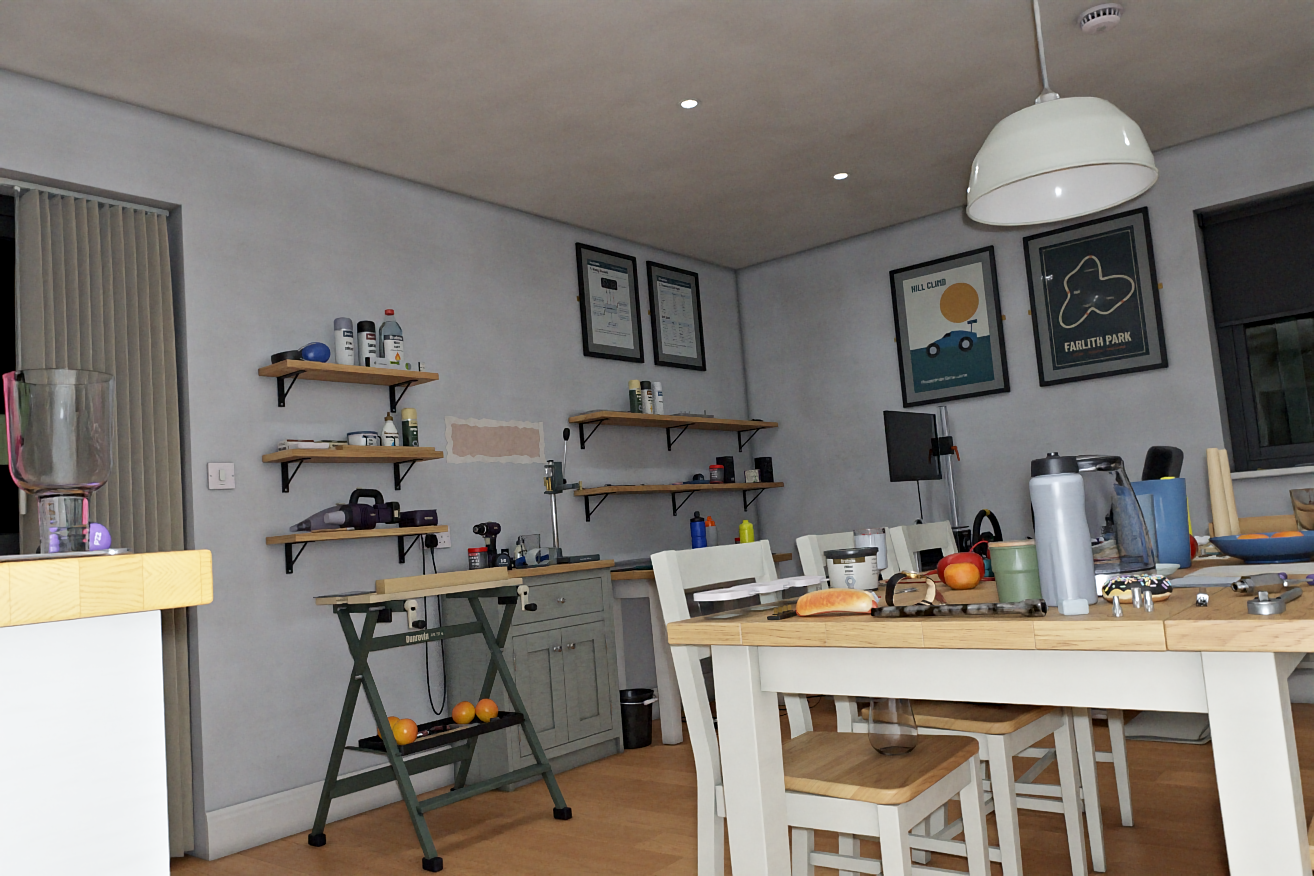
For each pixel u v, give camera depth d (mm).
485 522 4026
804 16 2899
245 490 3243
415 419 3710
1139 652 1211
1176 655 1185
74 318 2930
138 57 2823
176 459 3133
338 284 3617
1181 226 4231
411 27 2782
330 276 3594
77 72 2879
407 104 3258
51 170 2896
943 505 4894
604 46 2980
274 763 3208
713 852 1765
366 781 3135
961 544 4373
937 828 2552
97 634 663
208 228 3252
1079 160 1898
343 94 3151
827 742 1930
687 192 4332
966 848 1857
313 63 2939
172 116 3203
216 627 3114
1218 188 4143
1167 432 4252
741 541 4818
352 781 3096
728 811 1571
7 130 2817
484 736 3626
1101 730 3725
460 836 3036
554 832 2998
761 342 5606
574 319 4595
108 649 667
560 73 3129
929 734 1926
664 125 3597
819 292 5369
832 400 5305
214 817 3024
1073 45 3227
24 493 2794
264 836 3135
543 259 4481
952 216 4891
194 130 3255
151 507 3042
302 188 3547
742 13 2854
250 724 3161
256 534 3254
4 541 2891
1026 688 1299
